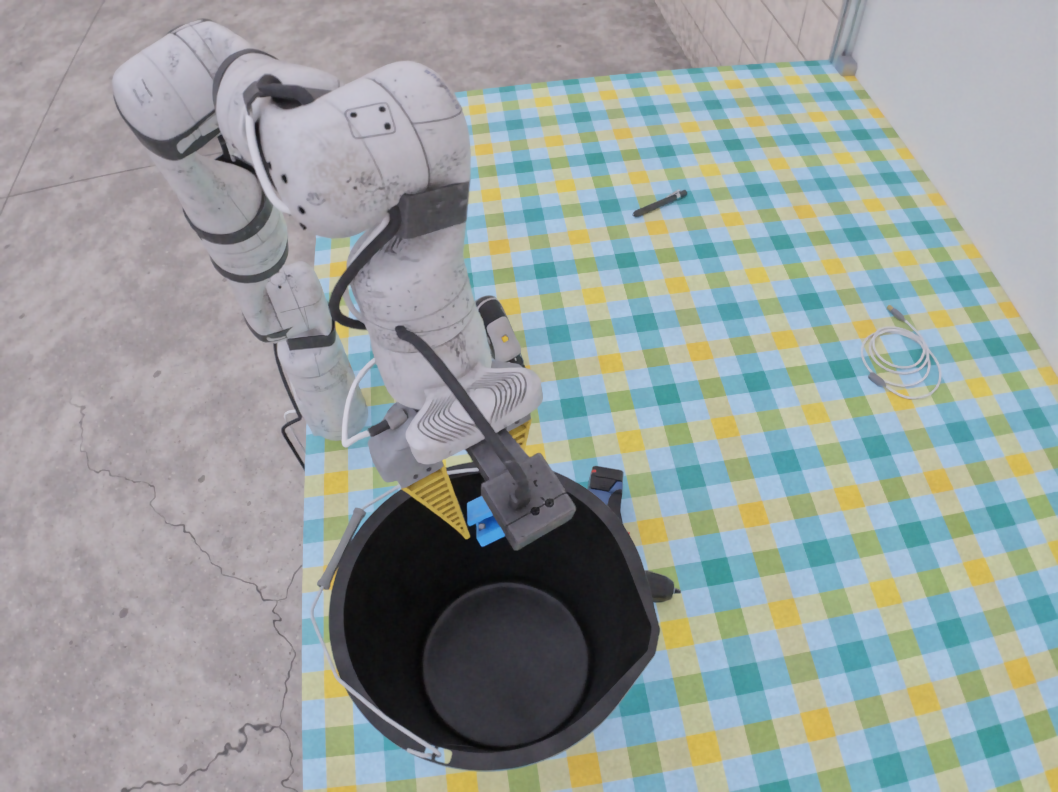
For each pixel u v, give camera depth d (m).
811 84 1.716
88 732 1.661
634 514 1.095
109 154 3.004
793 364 1.240
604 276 1.368
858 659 0.956
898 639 0.968
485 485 0.439
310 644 0.996
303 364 1.023
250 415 2.192
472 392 0.461
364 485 1.137
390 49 3.349
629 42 3.307
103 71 3.432
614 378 1.236
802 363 1.241
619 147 1.586
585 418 1.193
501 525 0.443
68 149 3.053
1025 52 1.140
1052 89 1.097
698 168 1.539
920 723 0.901
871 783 0.863
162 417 2.199
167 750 1.641
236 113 0.423
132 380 2.286
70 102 3.286
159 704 1.705
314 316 0.957
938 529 1.057
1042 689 0.911
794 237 1.414
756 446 1.152
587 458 1.152
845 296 1.324
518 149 1.593
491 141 1.613
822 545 1.053
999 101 1.237
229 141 0.449
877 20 1.584
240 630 1.815
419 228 0.383
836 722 0.910
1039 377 1.206
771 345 1.265
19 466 2.111
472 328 0.463
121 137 3.072
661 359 1.255
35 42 3.711
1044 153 1.148
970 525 1.058
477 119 1.663
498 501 0.436
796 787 0.868
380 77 0.358
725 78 1.734
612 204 1.481
